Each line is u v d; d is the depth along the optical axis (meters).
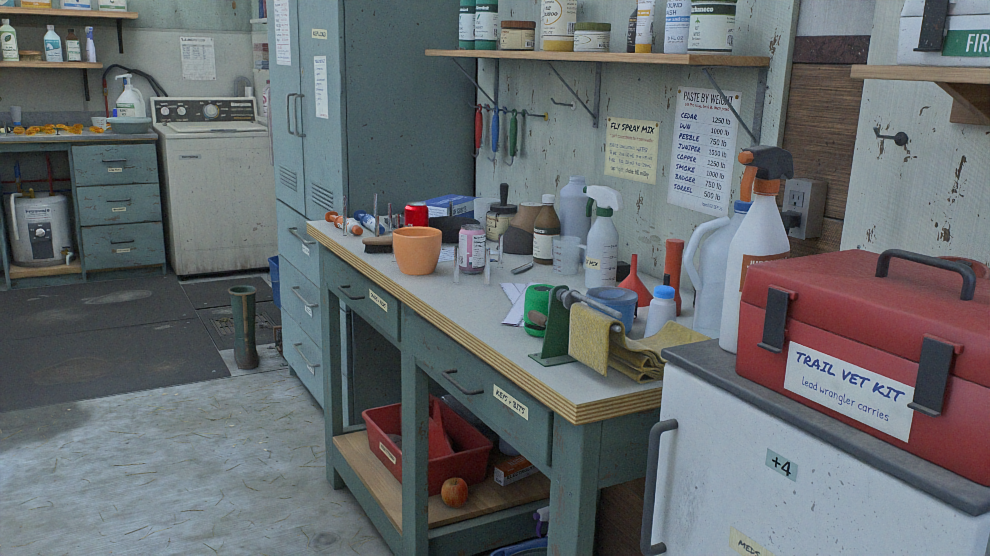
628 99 2.009
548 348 1.431
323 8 2.587
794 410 1.002
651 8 1.737
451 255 2.154
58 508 2.566
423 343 1.847
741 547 1.104
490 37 2.308
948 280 1.020
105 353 3.834
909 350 0.881
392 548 2.228
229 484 2.733
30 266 4.883
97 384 3.483
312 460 2.907
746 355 1.088
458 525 2.208
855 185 1.463
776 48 1.587
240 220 5.129
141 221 5.003
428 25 2.614
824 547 0.977
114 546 2.379
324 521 2.533
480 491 2.346
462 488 2.245
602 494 2.337
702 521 1.170
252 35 5.557
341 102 2.544
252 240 5.196
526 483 2.396
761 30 1.616
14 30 4.703
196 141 4.889
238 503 2.620
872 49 1.404
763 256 1.136
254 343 3.718
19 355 3.782
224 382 3.562
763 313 1.051
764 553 1.066
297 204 3.131
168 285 4.946
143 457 2.896
